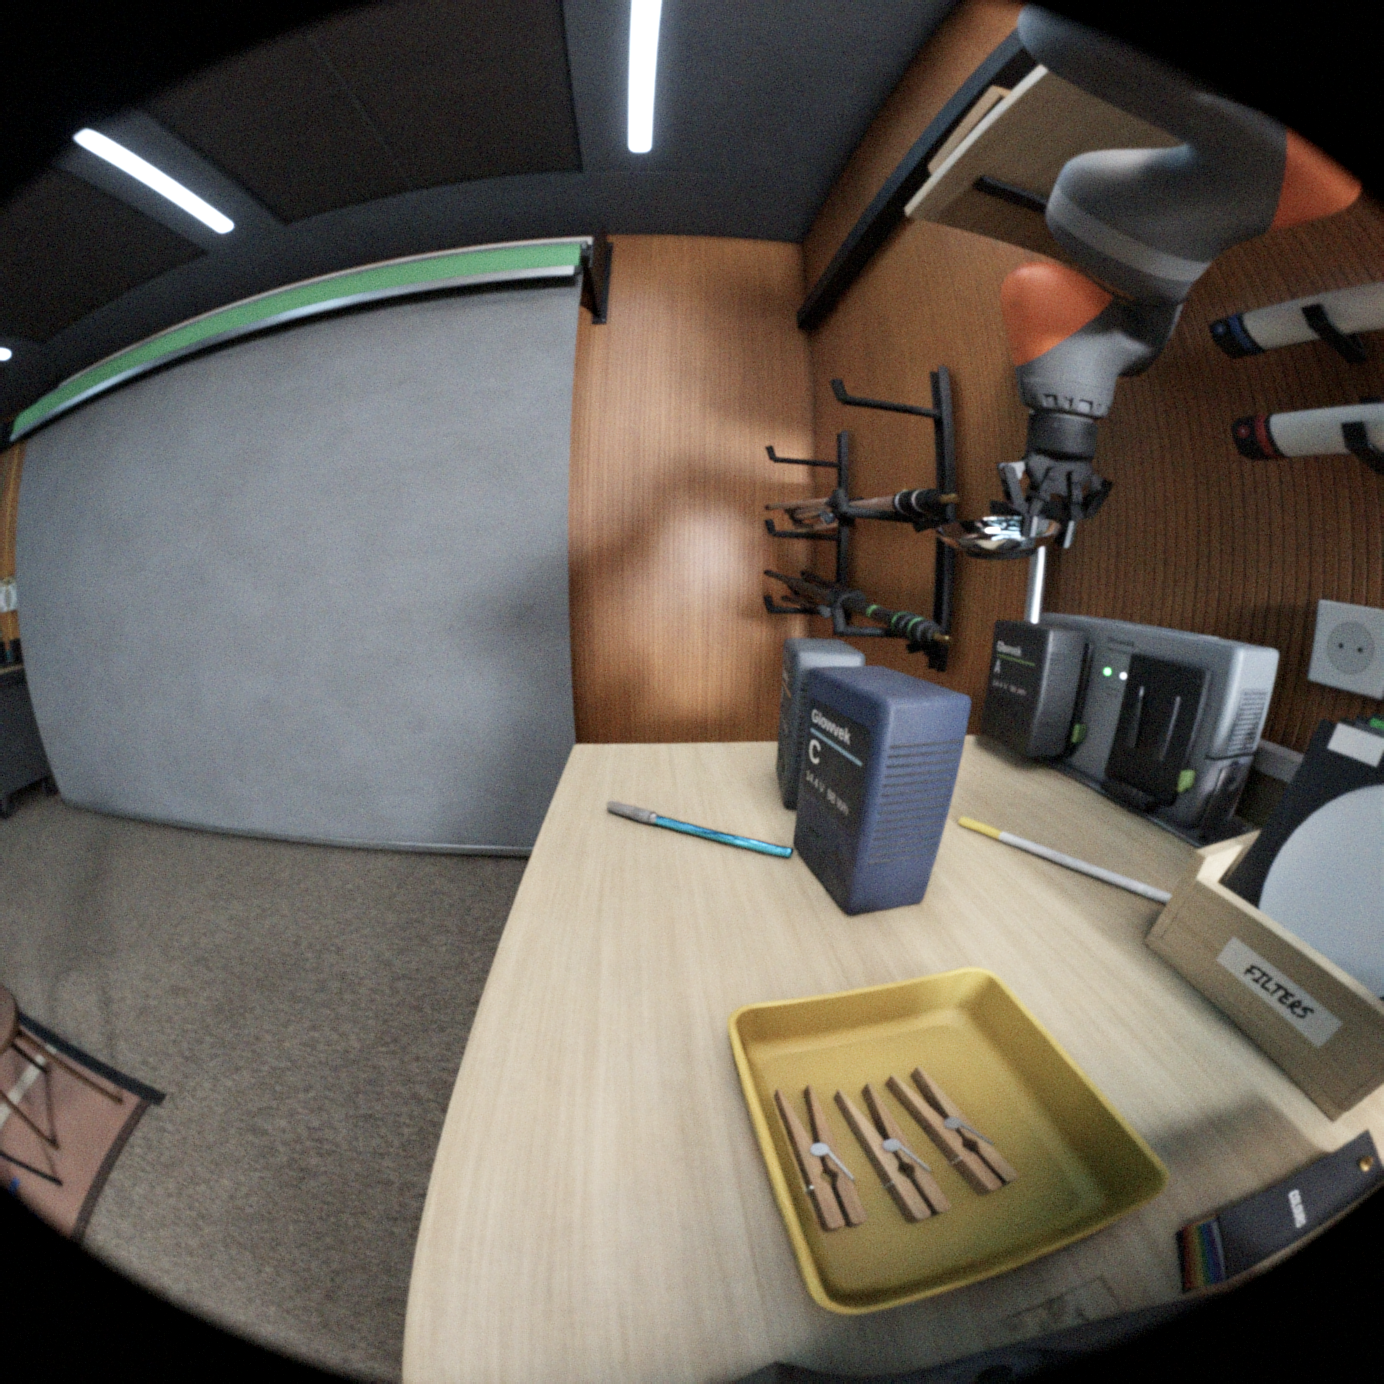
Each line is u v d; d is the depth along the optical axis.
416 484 1.386
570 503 1.704
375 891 1.492
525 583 1.500
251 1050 0.719
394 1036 0.891
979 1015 0.176
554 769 1.670
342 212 0.883
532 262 1.088
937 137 0.393
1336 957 0.100
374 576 1.455
